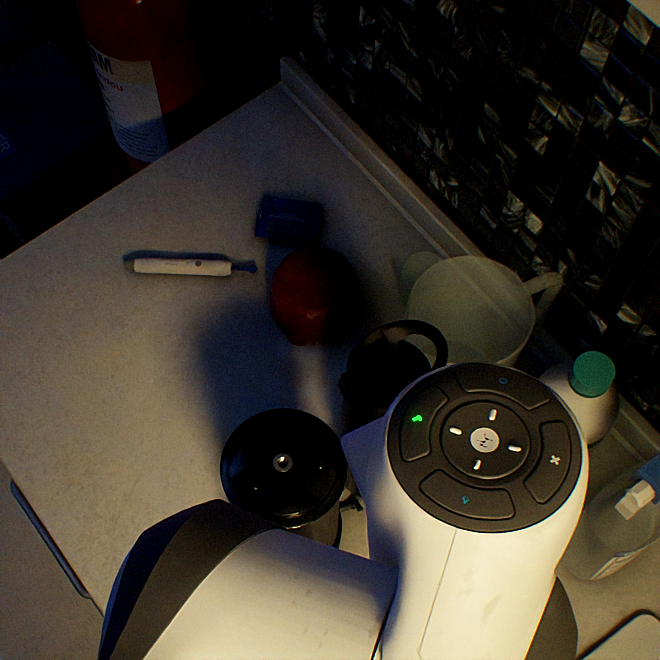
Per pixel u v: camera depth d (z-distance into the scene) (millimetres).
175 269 1110
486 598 358
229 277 1116
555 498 353
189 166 1176
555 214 909
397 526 374
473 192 1010
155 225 1150
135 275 1127
